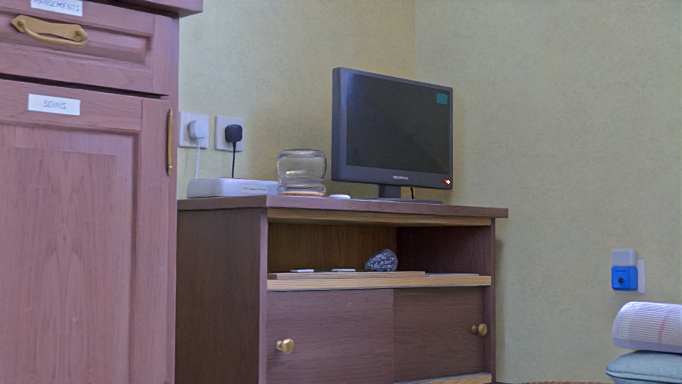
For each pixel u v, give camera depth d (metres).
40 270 1.537
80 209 1.588
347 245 2.579
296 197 2.007
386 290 2.225
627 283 2.264
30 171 1.532
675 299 2.222
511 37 2.574
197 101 2.292
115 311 1.624
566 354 2.414
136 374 1.645
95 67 1.615
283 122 2.466
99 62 1.622
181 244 2.169
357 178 2.337
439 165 2.538
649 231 2.275
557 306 2.439
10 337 1.499
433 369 2.352
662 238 2.251
